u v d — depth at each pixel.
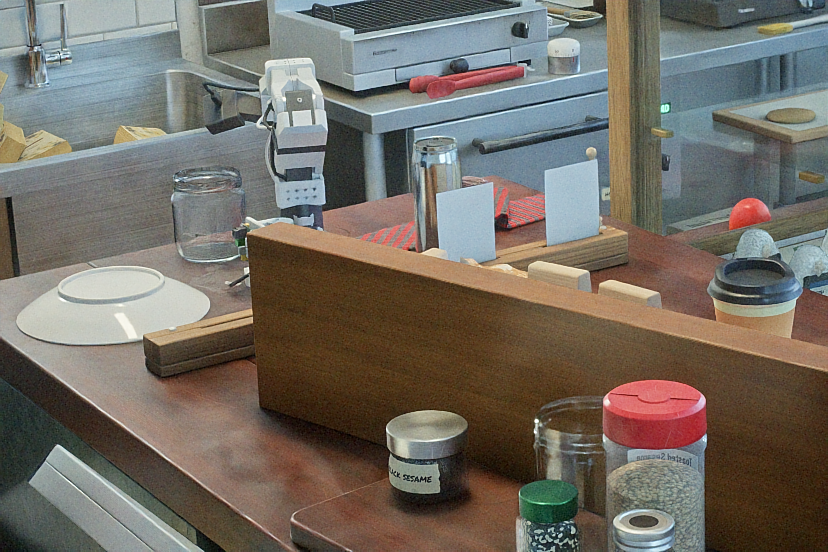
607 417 1.470
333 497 1.791
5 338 2.223
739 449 1.613
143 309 2.222
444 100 3.854
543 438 1.752
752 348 1.589
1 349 2.230
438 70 3.960
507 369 1.759
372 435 1.897
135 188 3.653
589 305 1.701
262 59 4.268
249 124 3.736
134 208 3.662
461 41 3.972
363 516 1.701
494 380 1.773
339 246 1.888
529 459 1.770
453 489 1.727
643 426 1.448
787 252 2.698
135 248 3.682
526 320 1.730
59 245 3.603
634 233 2.473
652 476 1.487
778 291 1.795
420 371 1.832
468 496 1.729
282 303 1.934
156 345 2.079
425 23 3.958
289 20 4.038
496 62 4.026
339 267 1.868
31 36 4.074
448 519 1.688
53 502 1.641
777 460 1.590
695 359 1.619
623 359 1.669
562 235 2.332
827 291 2.487
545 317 1.714
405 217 2.581
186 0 4.299
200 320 2.248
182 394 2.041
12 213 3.590
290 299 1.925
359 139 4.020
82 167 3.584
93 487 1.617
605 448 1.707
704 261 2.359
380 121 3.790
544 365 1.729
